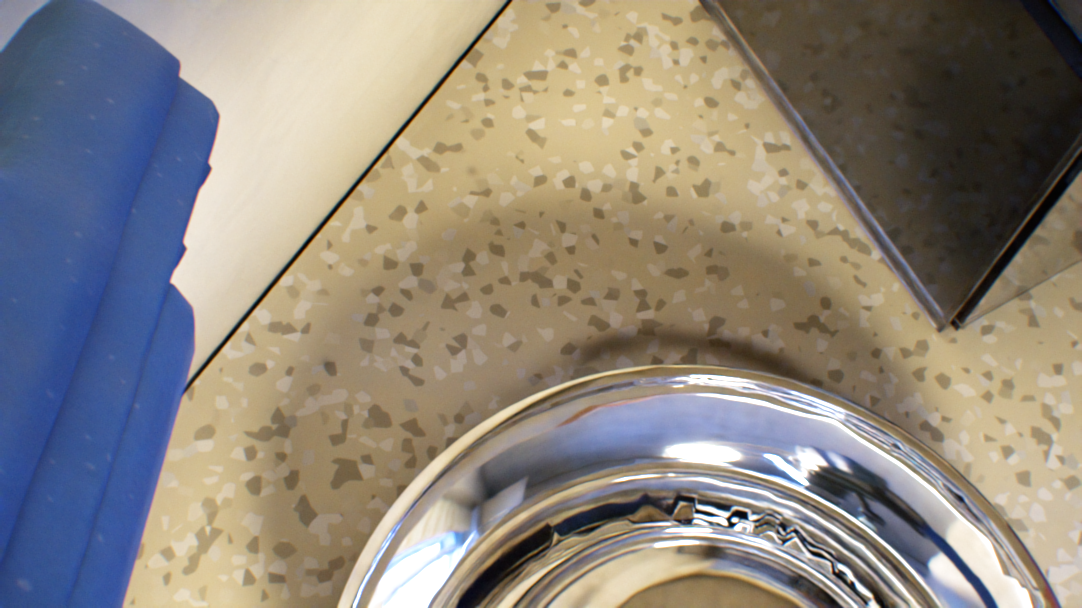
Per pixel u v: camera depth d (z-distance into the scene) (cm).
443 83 36.7
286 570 32.2
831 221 36.2
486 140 35.9
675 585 30.3
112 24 11.2
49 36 10.9
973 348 35.6
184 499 32.4
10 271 9.0
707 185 36.2
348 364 33.8
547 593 30.4
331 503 32.7
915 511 31.7
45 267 9.1
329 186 33.9
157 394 9.3
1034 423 35.1
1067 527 34.4
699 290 35.3
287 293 34.1
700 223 35.8
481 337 34.3
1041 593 30.9
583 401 31.4
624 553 30.7
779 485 32.1
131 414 9.1
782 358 35.0
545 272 35.0
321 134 31.8
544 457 31.2
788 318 35.3
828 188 36.5
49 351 8.8
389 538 30.0
